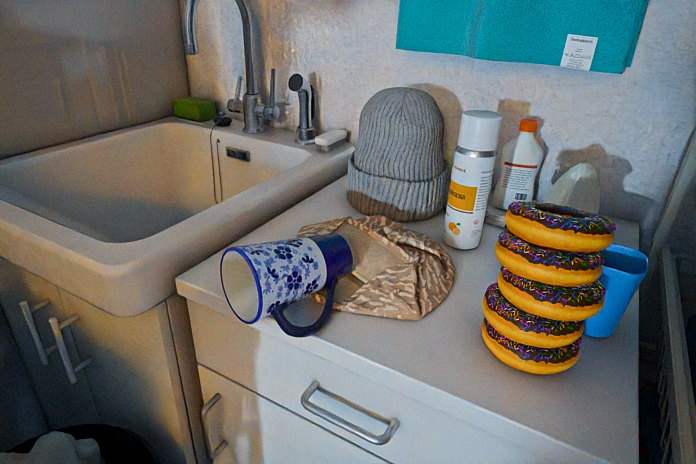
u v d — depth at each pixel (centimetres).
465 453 49.4
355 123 103.0
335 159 95.7
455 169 66.8
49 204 93.7
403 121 72.9
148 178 113.1
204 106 113.8
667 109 73.6
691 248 79.8
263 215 78.3
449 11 76.7
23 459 69.8
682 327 57.0
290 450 67.1
